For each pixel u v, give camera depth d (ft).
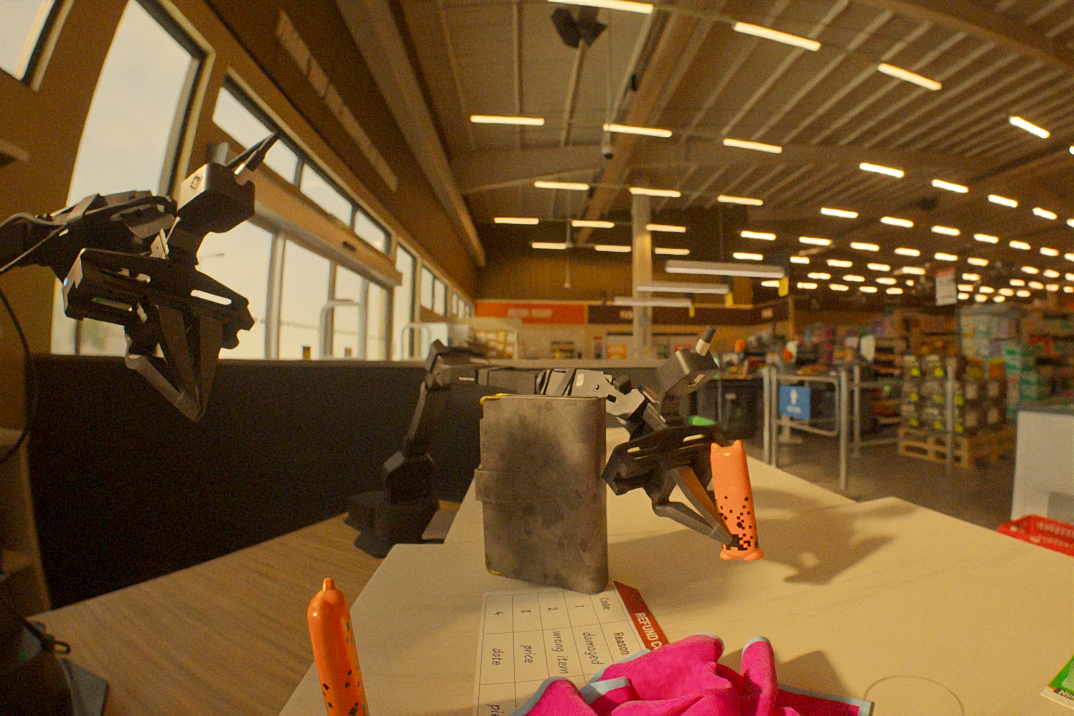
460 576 1.375
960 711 0.639
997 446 12.905
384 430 4.216
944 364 13.714
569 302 53.454
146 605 1.321
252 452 3.882
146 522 3.494
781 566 1.443
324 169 12.513
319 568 2.065
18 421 2.990
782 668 0.895
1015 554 1.251
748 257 59.075
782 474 2.690
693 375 1.325
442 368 2.116
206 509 3.703
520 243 52.758
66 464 3.245
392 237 20.230
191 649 1.162
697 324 56.618
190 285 0.884
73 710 0.624
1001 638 0.833
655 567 1.486
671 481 1.289
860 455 15.401
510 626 1.093
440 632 1.039
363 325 10.156
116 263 0.683
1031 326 22.525
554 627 1.100
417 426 2.460
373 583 1.260
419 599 1.198
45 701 0.540
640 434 1.486
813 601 1.188
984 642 0.838
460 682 0.846
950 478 11.194
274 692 1.090
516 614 1.157
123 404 3.525
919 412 14.707
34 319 3.300
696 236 57.629
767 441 14.175
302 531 2.524
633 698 0.770
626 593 1.297
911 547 1.471
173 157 6.004
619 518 1.995
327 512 4.024
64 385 3.308
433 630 1.044
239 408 3.879
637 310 43.388
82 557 3.192
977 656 0.794
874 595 1.174
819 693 0.779
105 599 1.240
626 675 0.821
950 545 1.431
